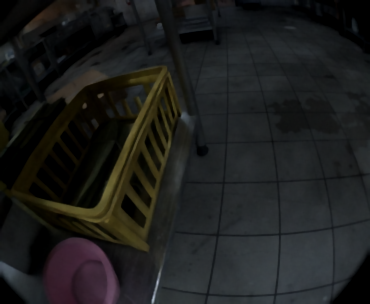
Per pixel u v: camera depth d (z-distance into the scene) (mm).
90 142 696
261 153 757
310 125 780
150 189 446
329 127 737
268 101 969
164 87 559
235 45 1648
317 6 1936
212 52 1616
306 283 372
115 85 648
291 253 461
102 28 3633
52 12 2746
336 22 1685
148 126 450
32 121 621
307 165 652
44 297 321
